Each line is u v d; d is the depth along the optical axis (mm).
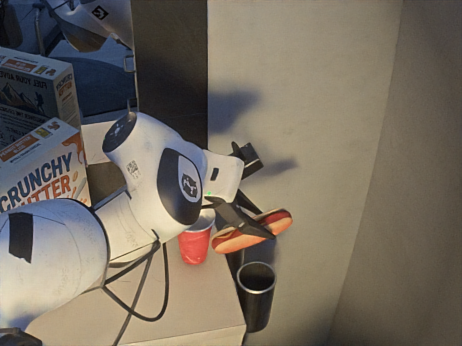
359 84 1195
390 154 1248
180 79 1113
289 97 1199
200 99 1146
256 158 920
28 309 558
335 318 1709
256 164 924
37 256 561
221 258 1182
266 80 1168
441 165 1031
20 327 558
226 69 1143
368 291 1448
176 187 797
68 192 1068
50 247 575
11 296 537
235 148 904
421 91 1069
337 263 1563
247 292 1140
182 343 1072
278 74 1161
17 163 970
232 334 1073
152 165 819
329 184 1369
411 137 1140
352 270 1547
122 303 701
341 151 1308
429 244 1109
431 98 1035
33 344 544
